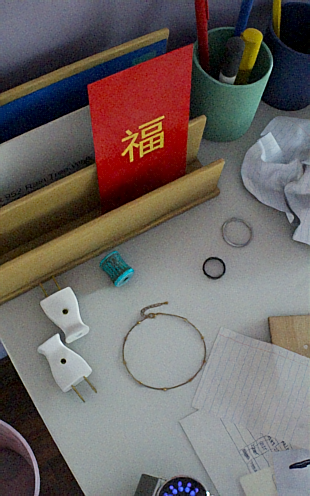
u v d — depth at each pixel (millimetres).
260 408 532
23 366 534
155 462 510
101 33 551
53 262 546
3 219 511
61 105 541
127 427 520
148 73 469
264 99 667
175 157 574
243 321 567
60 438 512
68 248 539
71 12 506
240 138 649
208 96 584
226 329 562
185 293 574
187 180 555
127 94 475
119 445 513
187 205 602
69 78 520
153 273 579
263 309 574
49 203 532
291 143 645
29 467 1184
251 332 564
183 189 566
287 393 532
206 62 588
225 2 608
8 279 525
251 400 536
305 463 516
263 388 537
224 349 555
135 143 527
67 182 519
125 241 588
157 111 510
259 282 584
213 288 578
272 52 607
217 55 625
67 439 512
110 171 537
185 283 578
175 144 559
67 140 525
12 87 548
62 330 543
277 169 608
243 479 508
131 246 589
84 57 568
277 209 618
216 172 574
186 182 556
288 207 619
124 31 566
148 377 539
